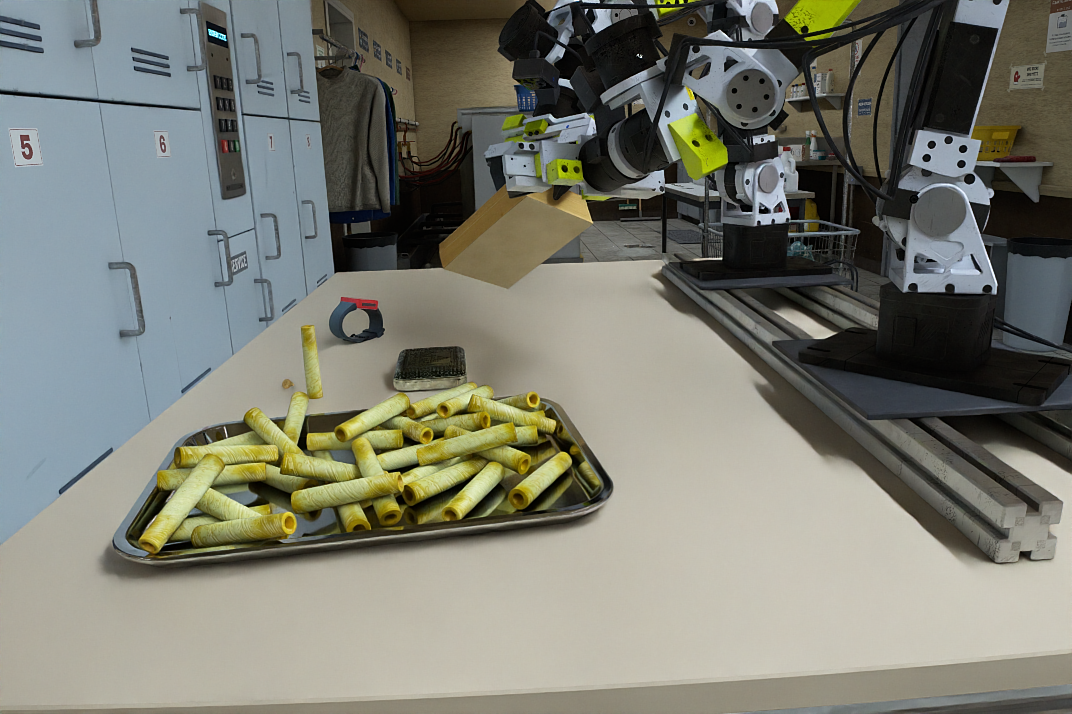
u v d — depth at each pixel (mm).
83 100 1075
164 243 1280
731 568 478
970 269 711
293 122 2138
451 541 523
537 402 683
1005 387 616
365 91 3624
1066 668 388
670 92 692
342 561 501
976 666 385
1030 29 4233
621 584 465
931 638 402
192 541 509
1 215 848
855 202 6563
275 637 424
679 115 694
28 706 371
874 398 632
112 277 1097
